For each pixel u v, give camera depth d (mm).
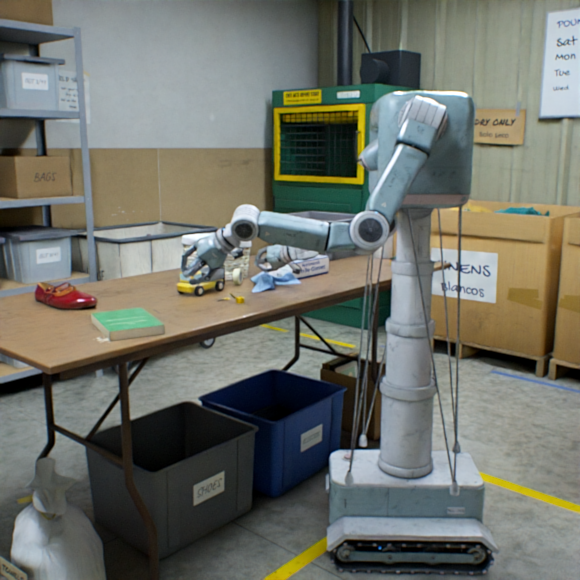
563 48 4088
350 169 5156
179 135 4439
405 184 1597
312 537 2188
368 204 1611
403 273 1966
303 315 5008
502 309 3793
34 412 3209
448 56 4630
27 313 1958
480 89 4502
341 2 4612
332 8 5157
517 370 3820
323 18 5261
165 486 2023
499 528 2241
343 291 2271
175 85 4360
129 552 2106
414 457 2059
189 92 4452
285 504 2389
